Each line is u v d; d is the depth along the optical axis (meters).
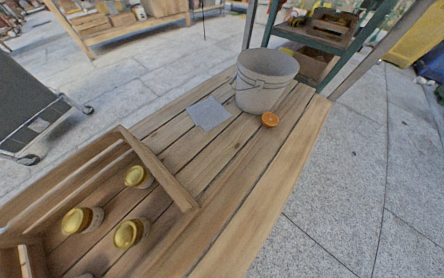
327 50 0.622
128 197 0.326
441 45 1.084
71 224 0.235
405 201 0.512
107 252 0.255
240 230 0.292
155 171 0.224
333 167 0.631
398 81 1.153
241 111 0.527
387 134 0.752
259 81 0.361
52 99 0.639
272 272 0.406
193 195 0.339
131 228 0.237
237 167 0.386
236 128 0.474
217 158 0.404
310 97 0.583
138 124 0.488
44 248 0.247
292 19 0.703
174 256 0.262
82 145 0.714
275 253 0.438
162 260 0.258
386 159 0.648
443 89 0.957
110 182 0.348
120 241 0.223
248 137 0.450
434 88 1.109
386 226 0.462
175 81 1.095
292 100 0.569
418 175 0.581
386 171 0.610
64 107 0.705
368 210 0.505
